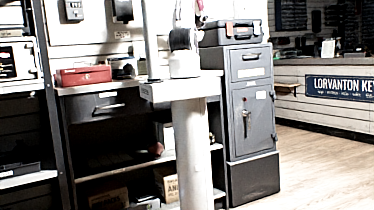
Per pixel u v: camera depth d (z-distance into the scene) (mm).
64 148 1722
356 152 3086
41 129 2030
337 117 3572
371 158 2905
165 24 2312
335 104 3569
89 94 1684
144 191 2175
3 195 1963
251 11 2547
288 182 2541
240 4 2494
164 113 2368
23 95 1954
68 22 2006
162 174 2106
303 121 3995
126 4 2061
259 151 2271
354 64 3308
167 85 1454
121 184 2078
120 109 1768
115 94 1746
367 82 3209
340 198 2222
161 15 2291
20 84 1518
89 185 2174
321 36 6613
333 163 2857
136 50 2177
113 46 2168
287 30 6186
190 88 1489
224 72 2066
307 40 6463
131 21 2184
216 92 1534
